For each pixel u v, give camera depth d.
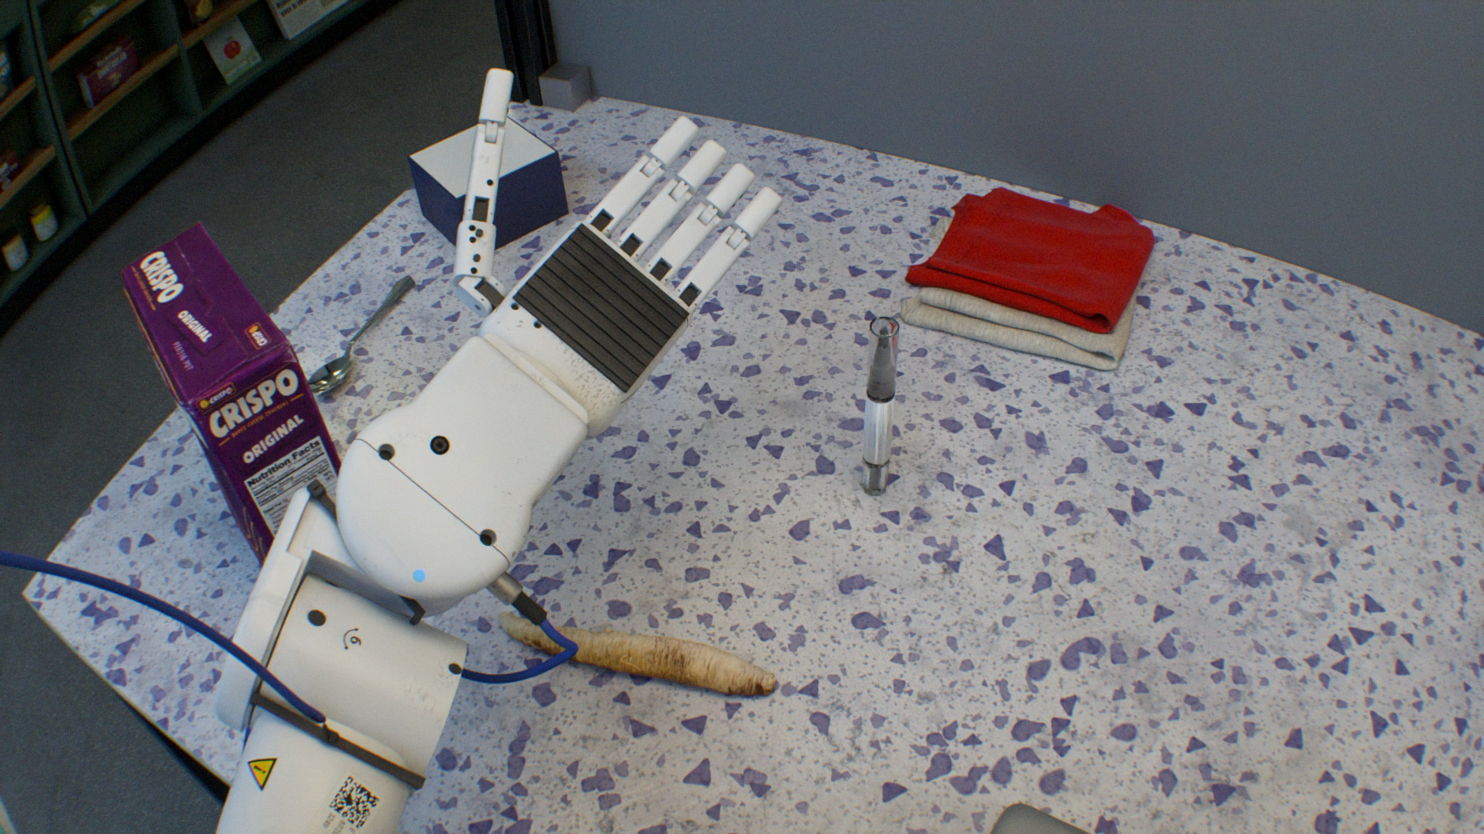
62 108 2.204
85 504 1.720
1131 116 0.818
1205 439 0.694
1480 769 0.478
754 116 1.000
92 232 2.362
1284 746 0.524
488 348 0.445
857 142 0.967
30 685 1.420
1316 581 0.602
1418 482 0.650
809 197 0.916
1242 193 0.812
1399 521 0.628
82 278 2.259
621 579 0.641
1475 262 0.718
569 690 0.587
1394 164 0.714
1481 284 0.727
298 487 0.537
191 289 0.524
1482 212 0.685
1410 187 0.717
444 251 0.890
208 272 0.535
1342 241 0.787
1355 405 0.708
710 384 0.757
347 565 0.412
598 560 0.652
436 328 0.818
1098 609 0.605
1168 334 0.772
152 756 1.349
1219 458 0.681
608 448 0.718
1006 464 0.690
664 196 0.558
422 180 0.882
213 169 2.555
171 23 2.351
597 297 0.520
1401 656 0.552
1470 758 0.486
